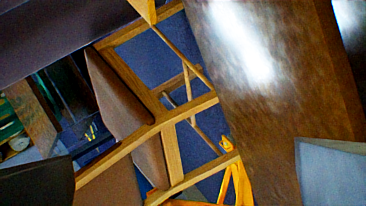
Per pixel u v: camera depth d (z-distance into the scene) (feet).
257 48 5.852
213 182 13.684
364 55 6.495
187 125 13.337
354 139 5.273
